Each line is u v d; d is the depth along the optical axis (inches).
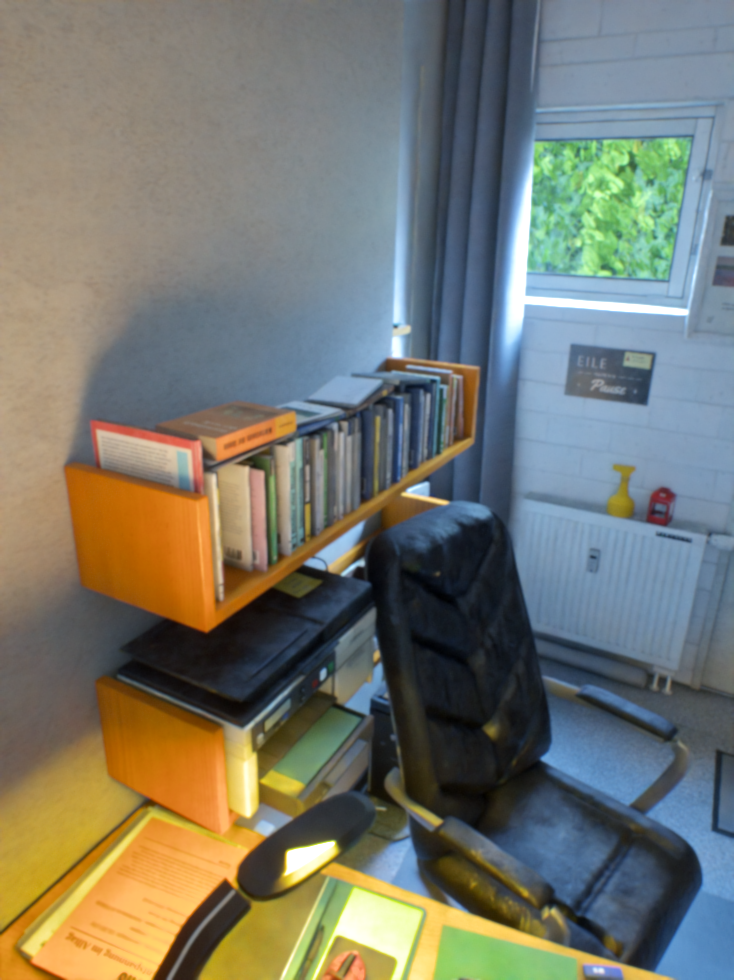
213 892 27.04
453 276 106.26
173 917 44.76
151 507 39.76
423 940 44.42
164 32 42.95
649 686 116.08
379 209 69.71
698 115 95.32
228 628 50.63
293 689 48.06
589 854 62.61
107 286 42.88
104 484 41.15
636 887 59.37
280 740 49.72
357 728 51.65
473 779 62.91
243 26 48.67
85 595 46.07
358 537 79.71
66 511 43.43
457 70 98.31
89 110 39.50
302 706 53.27
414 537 61.17
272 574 45.75
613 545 109.92
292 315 60.29
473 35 94.86
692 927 76.77
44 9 36.12
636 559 108.82
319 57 56.71
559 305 108.04
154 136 43.80
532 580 118.68
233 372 54.88
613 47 94.38
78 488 42.46
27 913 45.56
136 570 42.17
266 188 54.10
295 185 57.18
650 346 103.56
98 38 39.13
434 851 60.83
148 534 40.61
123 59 40.79
